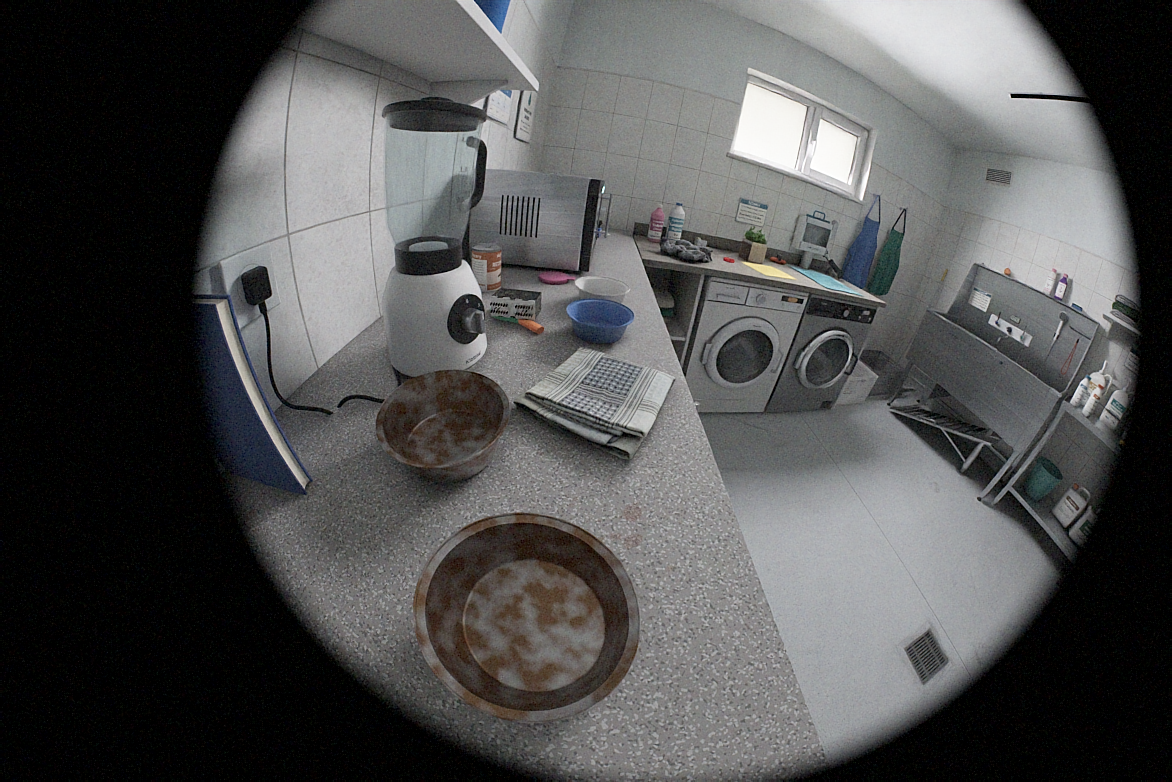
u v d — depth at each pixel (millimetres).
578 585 191
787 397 1914
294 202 211
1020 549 785
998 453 1445
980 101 1111
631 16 1343
